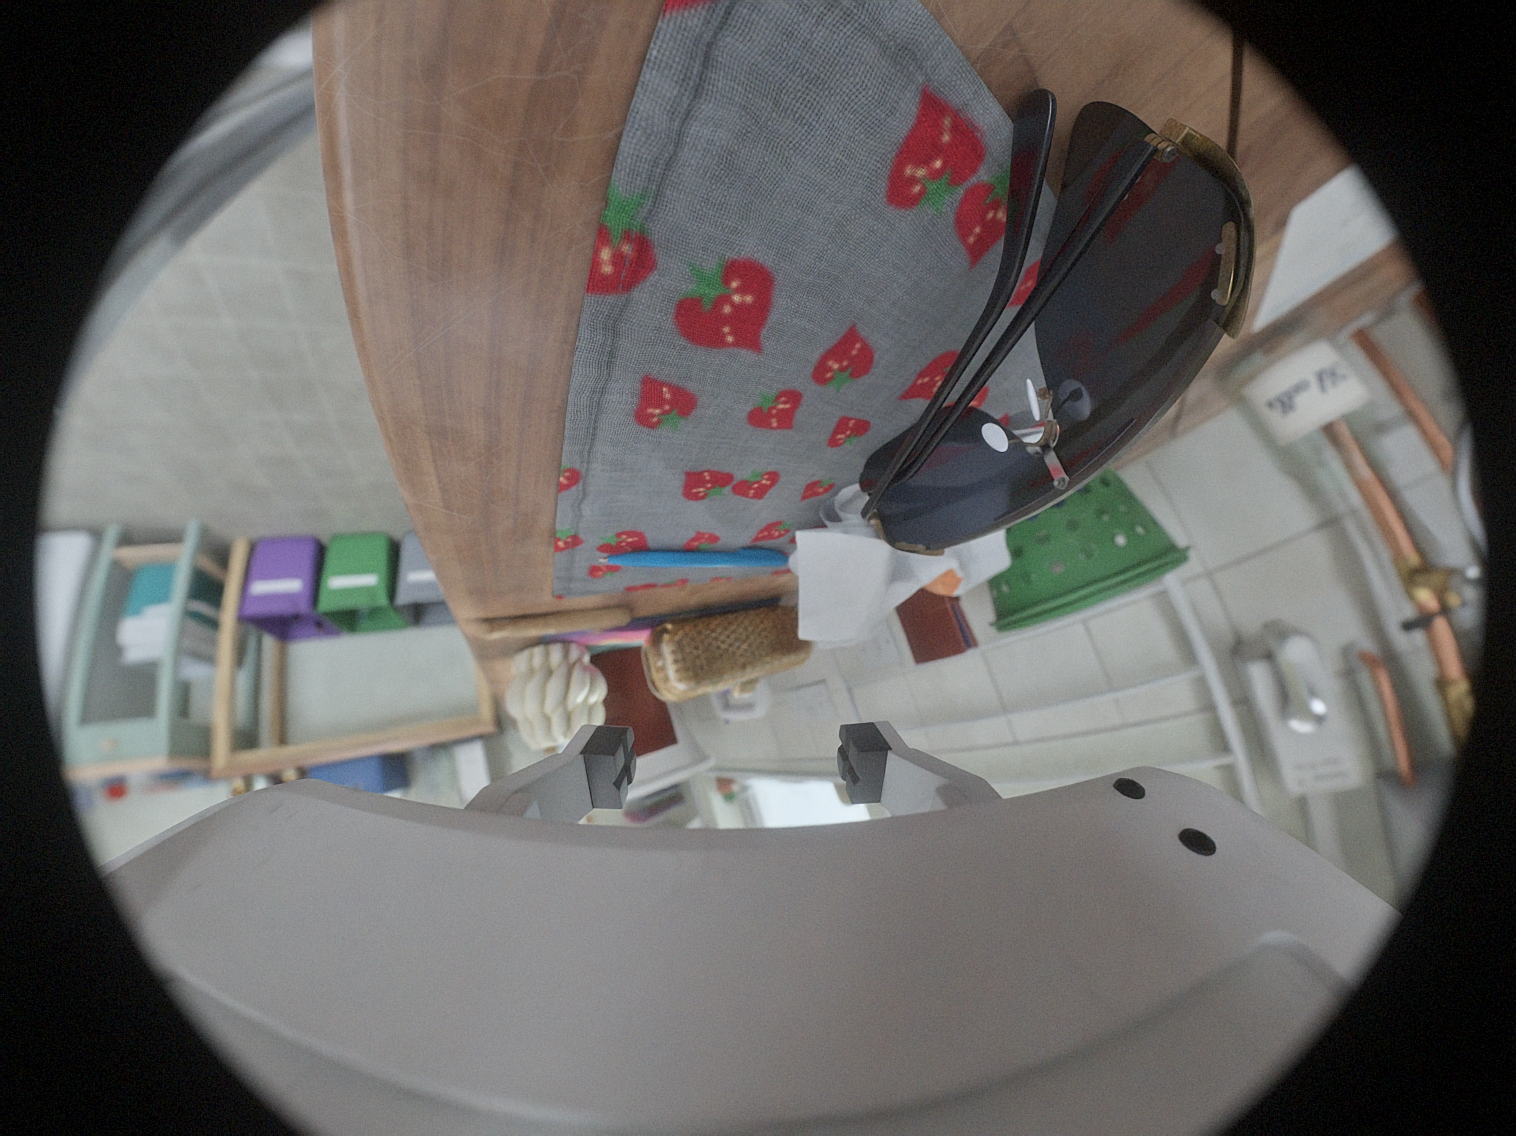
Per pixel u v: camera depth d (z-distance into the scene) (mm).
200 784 646
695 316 81
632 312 75
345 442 822
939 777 76
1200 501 296
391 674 1345
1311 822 189
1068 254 52
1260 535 252
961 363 84
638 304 73
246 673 943
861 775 90
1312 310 118
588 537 162
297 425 698
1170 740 324
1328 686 176
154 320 315
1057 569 430
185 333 373
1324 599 207
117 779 427
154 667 644
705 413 114
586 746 87
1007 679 490
